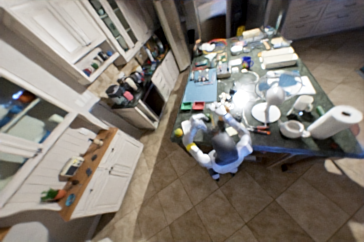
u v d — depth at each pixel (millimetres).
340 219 905
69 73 1378
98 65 1665
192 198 1471
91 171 1311
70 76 1430
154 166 1969
